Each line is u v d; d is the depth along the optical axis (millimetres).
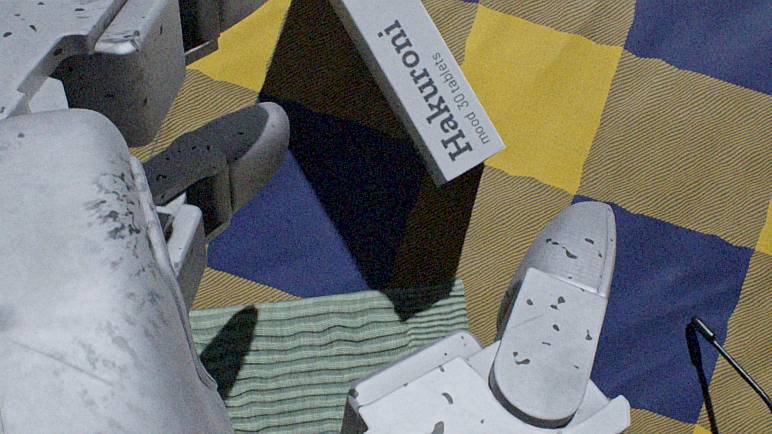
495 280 245
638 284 244
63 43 92
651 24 244
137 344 63
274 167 184
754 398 243
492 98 245
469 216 246
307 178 247
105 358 61
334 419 241
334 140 247
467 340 103
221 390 242
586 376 97
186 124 248
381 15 199
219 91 248
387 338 241
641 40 244
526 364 97
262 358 242
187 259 144
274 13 247
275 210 247
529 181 245
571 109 245
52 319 61
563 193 245
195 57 134
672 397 244
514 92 245
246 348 242
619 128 244
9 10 94
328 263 247
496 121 245
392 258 246
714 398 243
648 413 244
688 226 244
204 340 243
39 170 71
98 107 103
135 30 99
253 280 248
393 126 246
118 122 104
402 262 246
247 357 242
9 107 79
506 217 245
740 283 243
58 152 73
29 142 73
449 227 246
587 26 244
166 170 155
